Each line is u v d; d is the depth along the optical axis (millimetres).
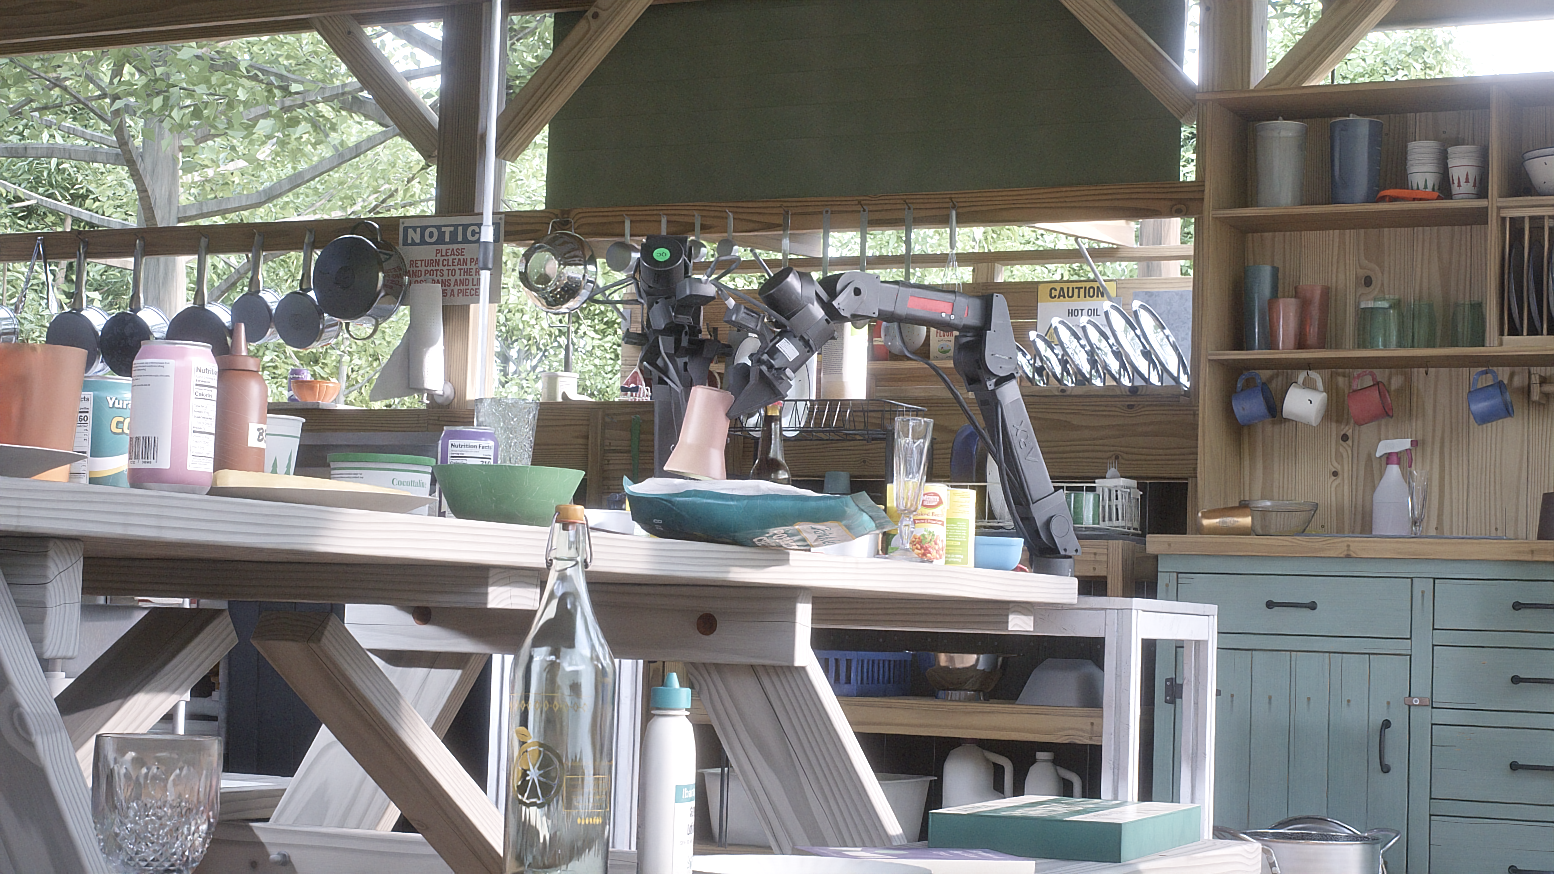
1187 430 6852
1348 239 6683
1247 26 6905
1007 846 2829
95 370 8437
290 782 3661
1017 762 7152
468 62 7952
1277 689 6086
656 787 2196
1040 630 3825
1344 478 6641
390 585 2581
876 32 7584
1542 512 5995
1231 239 6701
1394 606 5984
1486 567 5902
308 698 2856
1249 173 6809
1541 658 5836
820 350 10109
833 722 3117
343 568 2607
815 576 3031
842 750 3108
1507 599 5877
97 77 17487
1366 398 6432
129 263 30083
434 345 7780
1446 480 6531
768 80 7721
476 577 2539
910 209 7241
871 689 6787
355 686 2802
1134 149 7212
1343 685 6021
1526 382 6465
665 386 4183
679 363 4173
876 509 2871
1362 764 5989
